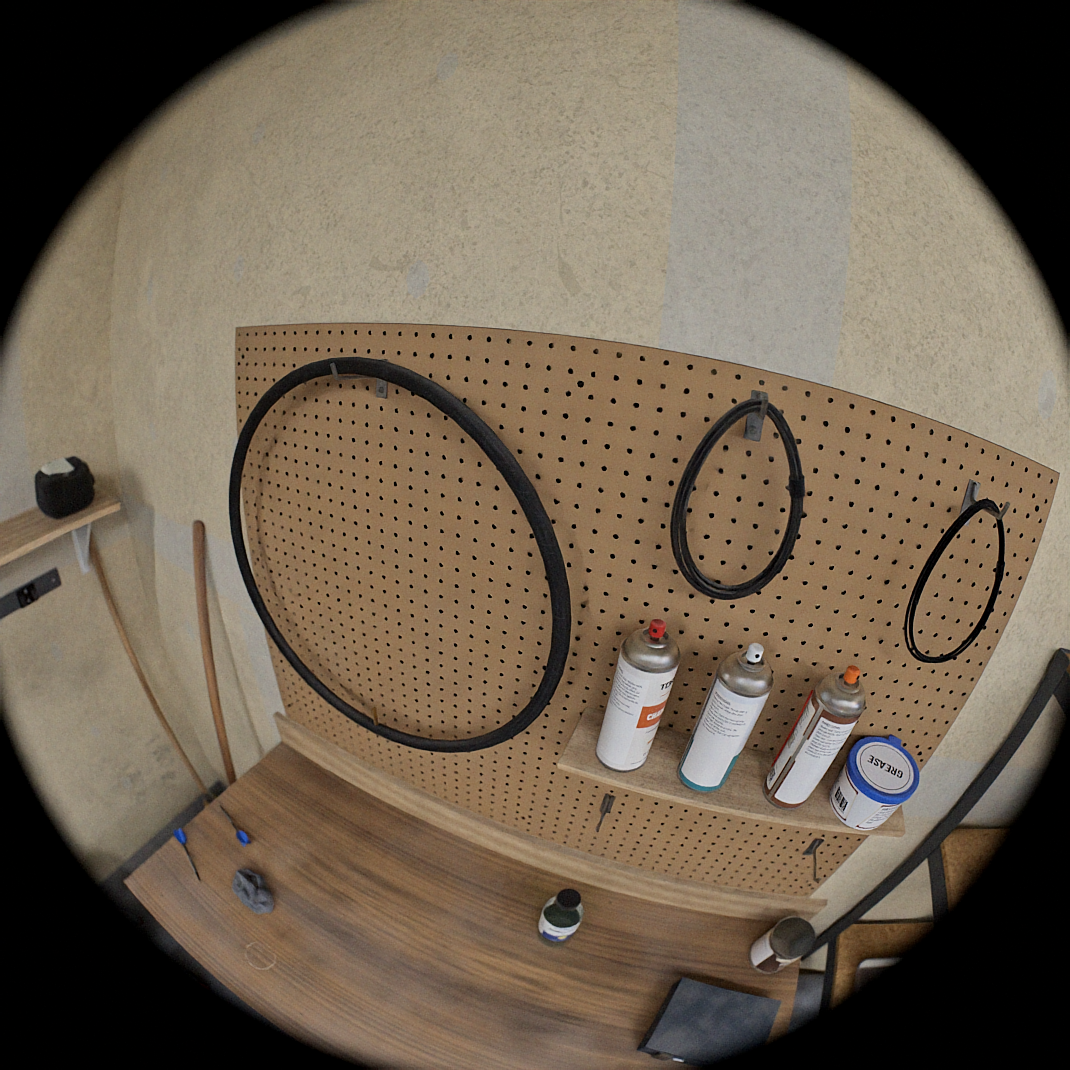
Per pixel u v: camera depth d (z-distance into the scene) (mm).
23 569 803
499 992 612
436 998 583
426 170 527
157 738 1330
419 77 473
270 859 795
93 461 1002
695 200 438
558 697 699
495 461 534
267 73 530
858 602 494
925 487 423
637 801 720
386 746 913
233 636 1065
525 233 520
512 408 577
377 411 649
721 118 386
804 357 457
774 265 434
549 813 806
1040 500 354
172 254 752
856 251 391
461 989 610
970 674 451
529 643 683
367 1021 504
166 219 731
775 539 513
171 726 1399
